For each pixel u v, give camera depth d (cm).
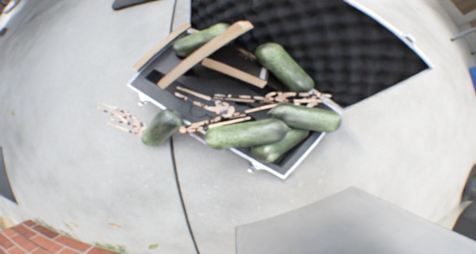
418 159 38.0
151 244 37.0
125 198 37.8
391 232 15.0
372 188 37.7
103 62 39.6
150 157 38.3
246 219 37.5
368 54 18.4
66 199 37.5
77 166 38.1
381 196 37.5
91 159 38.3
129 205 37.7
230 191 37.9
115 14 40.6
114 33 40.1
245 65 26.7
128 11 40.6
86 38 40.2
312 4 16.3
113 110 38.9
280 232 29.0
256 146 29.4
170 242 37.1
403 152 38.1
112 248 36.6
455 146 38.0
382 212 21.3
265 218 37.5
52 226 36.7
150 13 40.4
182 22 40.0
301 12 18.2
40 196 37.4
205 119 33.0
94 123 38.7
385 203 23.3
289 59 26.1
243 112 30.0
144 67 33.5
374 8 40.8
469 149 37.8
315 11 17.3
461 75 39.7
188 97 33.3
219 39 18.1
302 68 29.3
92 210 37.5
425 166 37.8
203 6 26.1
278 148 28.4
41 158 38.2
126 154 38.3
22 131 38.7
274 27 24.1
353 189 35.2
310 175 38.0
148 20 40.2
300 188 37.9
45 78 39.6
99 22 40.5
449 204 36.4
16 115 39.0
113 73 39.4
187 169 38.2
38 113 39.0
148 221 37.4
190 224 37.5
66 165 38.1
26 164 38.0
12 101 39.4
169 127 29.3
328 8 15.6
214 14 26.7
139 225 37.3
